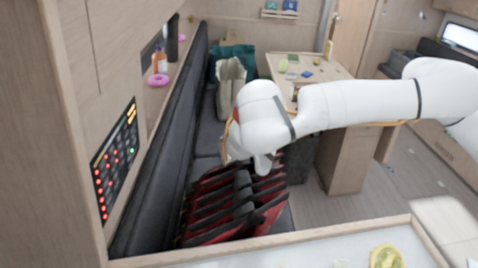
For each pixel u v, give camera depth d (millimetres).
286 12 2658
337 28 3536
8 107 345
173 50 1520
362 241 664
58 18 333
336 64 2315
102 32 472
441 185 2008
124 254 579
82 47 408
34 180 398
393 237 686
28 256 454
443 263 623
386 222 704
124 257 575
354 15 3249
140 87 760
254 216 636
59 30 336
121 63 567
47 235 446
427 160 2266
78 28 394
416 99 347
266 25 2734
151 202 728
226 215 645
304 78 1940
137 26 658
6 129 356
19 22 309
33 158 383
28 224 427
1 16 302
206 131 1582
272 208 693
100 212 533
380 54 3256
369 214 1679
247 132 315
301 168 1735
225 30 2650
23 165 383
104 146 536
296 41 2897
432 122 2412
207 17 2544
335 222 1592
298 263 594
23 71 332
